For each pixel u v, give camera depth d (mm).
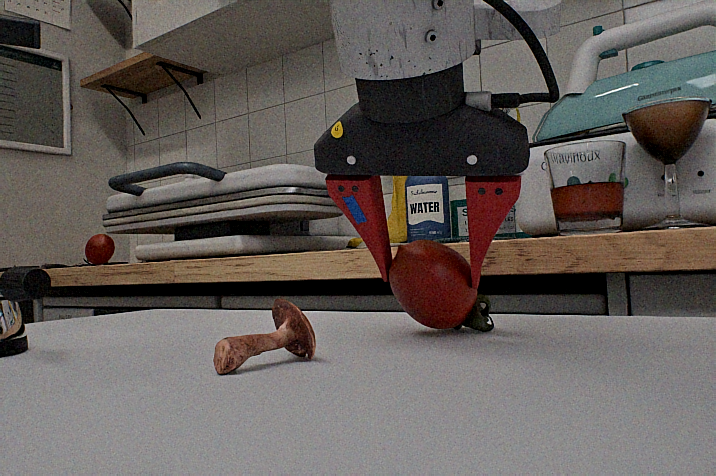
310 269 740
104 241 1139
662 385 218
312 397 226
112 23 2049
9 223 1721
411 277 367
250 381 263
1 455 171
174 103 1898
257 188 999
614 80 702
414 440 167
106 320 641
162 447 172
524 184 716
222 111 1755
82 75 1943
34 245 1777
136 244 2022
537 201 705
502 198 324
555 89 284
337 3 274
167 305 998
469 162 310
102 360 348
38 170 1801
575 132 728
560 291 645
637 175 638
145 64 1713
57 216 1841
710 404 189
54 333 525
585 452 150
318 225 1331
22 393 261
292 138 1582
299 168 990
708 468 135
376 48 271
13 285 351
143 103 2004
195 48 1522
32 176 1785
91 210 1938
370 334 410
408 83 284
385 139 319
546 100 294
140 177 1061
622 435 162
